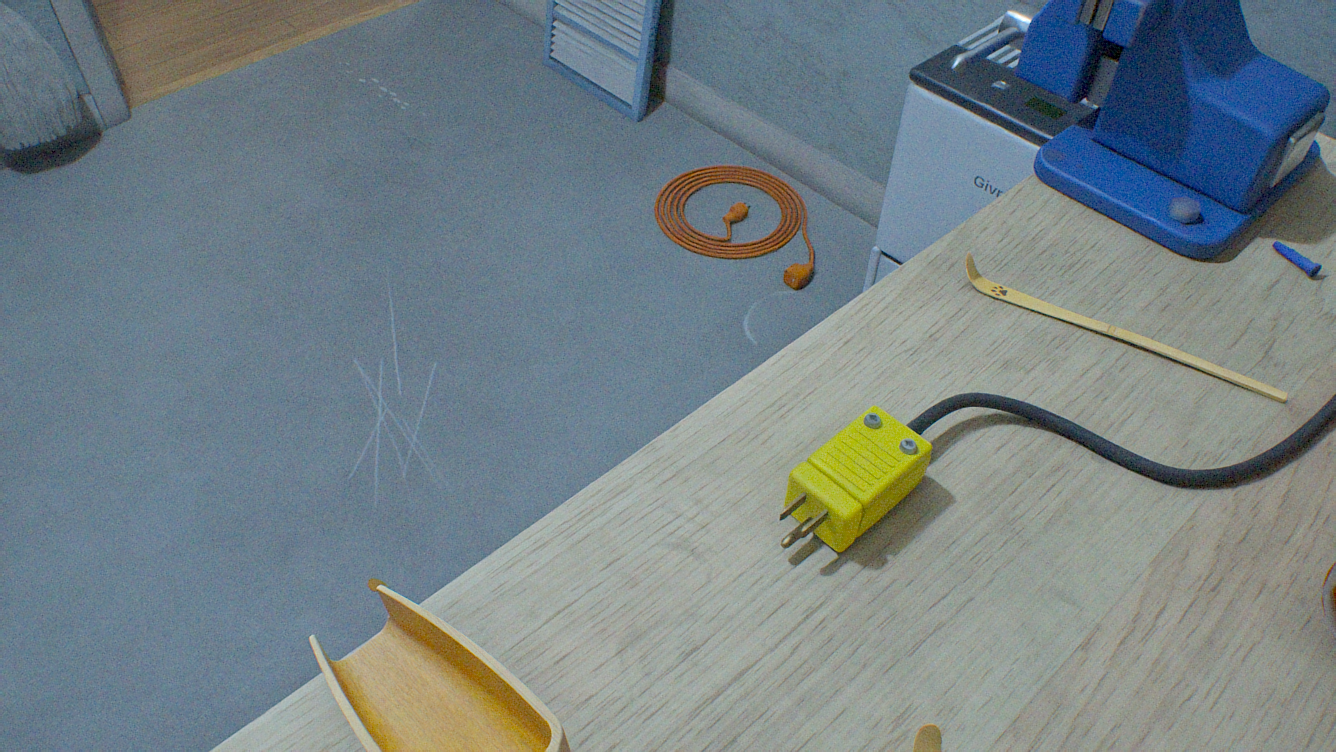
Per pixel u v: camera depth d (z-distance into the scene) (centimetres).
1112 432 51.2
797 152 212.3
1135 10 56.7
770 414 51.5
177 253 196.3
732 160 221.4
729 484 48.4
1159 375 54.0
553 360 178.8
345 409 170.0
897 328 56.0
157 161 216.7
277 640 140.7
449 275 193.6
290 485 158.9
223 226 202.2
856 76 191.9
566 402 172.1
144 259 194.8
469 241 200.6
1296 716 40.9
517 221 205.2
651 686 41.3
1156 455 50.2
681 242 200.5
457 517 155.6
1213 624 43.8
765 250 199.4
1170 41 59.3
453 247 199.2
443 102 234.7
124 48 248.5
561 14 235.0
